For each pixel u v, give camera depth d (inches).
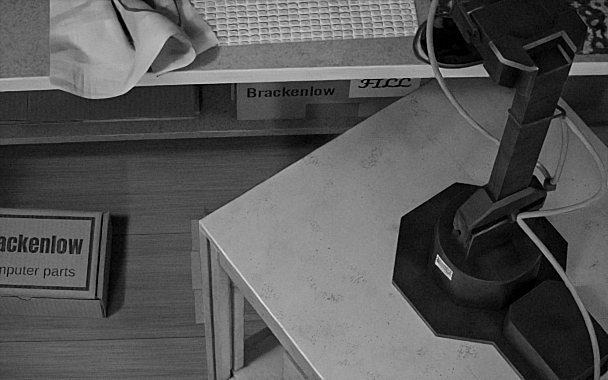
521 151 54.78
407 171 67.17
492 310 63.32
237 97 82.18
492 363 62.52
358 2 64.17
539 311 61.52
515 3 50.67
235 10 63.69
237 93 81.79
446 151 67.79
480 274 61.08
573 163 67.76
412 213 65.67
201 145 94.94
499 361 62.58
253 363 81.13
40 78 61.81
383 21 63.71
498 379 62.16
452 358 62.58
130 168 93.87
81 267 86.88
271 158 94.65
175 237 91.51
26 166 93.64
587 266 65.06
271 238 65.16
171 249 91.08
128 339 87.90
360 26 63.66
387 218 65.90
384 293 64.02
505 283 61.16
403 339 62.95
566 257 64.85
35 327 88.00
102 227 88.36
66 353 87.24
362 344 62.76
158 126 84.07
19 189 92.77
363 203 66.24
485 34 49.96
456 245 61.72
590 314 61.53
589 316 61.48
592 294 64.36
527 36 49.95
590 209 66.55
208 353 79.65
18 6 63.56
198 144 94.97
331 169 67.06
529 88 50.37
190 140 95.09
